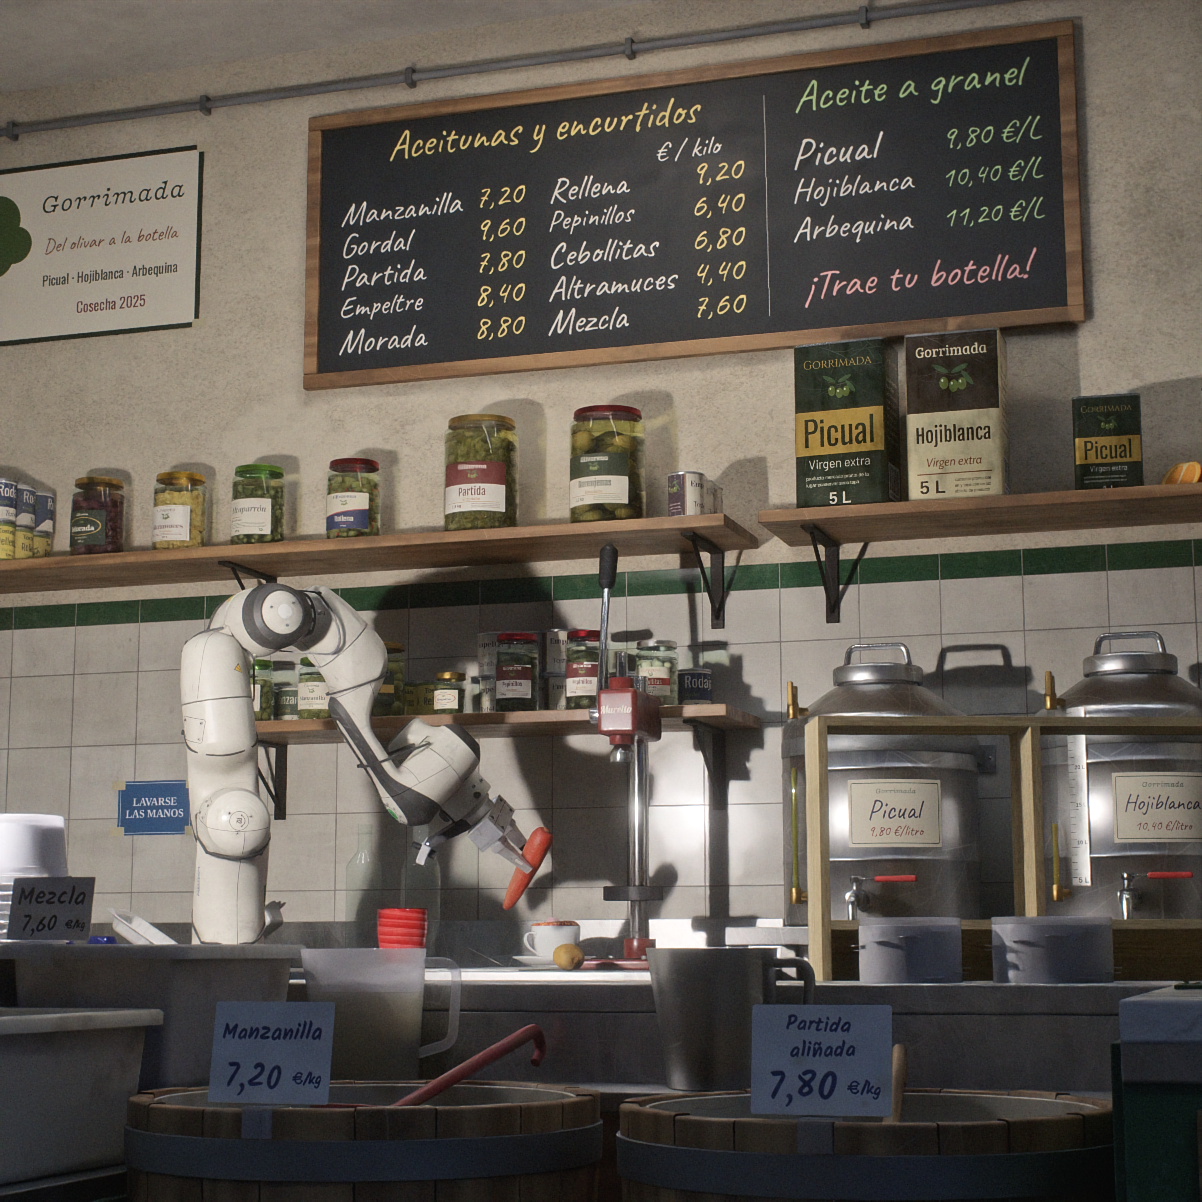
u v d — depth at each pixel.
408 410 4.378
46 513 4.510
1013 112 4.068
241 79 4.615
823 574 3.969
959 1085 2.119
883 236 4.110
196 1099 1.985
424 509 4.334
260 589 3.397
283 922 4.279
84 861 4.449
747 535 4.032
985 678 3.940
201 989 2.142
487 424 4.200
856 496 3.872
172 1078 2.092
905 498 4.037
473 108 4.408
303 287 4.494
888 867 3.549
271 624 3.380
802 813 3.642
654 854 4.081
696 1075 2.081
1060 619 3.914
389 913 3.636
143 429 4.560
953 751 3.614
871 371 3.895
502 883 4.165
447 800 3.667
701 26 4.306
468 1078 2.273
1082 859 3.463
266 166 4.564
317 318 4.447
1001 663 3.935
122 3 4.348
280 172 4.551
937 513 3.775
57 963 2.126
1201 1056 1.452
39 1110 1.865
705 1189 1.618
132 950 2.086
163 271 4.598
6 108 4.790
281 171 4.551
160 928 4.359
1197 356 3.911
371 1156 1.701
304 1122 1.707
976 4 4.112
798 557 4.083
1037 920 2.804
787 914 3.681
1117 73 4.033
